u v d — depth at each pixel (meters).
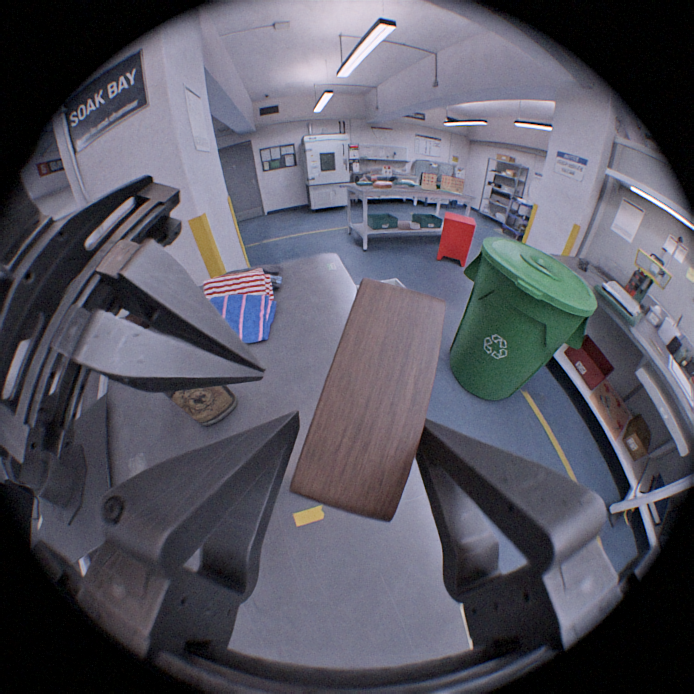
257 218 4.743
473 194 4.971
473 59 0.663
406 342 0.082
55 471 0.133
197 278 0.710
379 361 0.080
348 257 2.597
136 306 0.071
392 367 0.079
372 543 0.213
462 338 1.208
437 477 0.063
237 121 2.090
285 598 0.157
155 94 0.175
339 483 0.066
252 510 0.053
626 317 0.486
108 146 0.212
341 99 2.938
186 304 0.068
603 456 0.741
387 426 0.072
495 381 1.059
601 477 0.655
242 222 4.677
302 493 0.066
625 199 0.432
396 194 2.189
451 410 1.200
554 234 1.137
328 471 0.068
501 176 3.701
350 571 0.187
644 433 0.485
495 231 3.788
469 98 1.231
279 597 0.157
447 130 3.707
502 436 1.042
